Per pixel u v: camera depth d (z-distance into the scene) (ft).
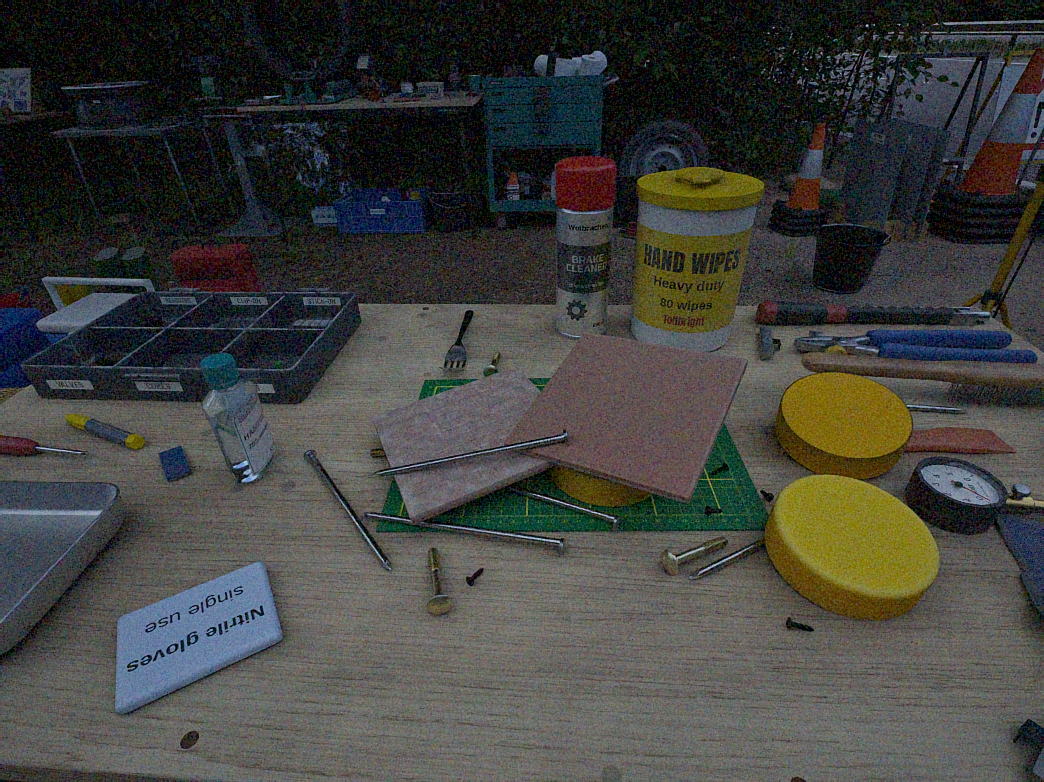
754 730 0.979
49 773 0.981
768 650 1.103
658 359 1.572
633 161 12.233
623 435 1.390
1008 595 1.191
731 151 13.760
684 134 11.917
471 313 2.458
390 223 12.498
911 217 10.782
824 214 11.559
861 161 11.522
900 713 0.995
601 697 1.035
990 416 1.725
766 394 1.866
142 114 12.116
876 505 1.265
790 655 1.093
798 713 1.001
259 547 1.369
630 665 1.086
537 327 2.344
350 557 1.334
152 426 1.820
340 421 1.811
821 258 8.982
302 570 1.306
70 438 1.778
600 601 1.210
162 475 1.611
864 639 1.116
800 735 0.970
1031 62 9.785
